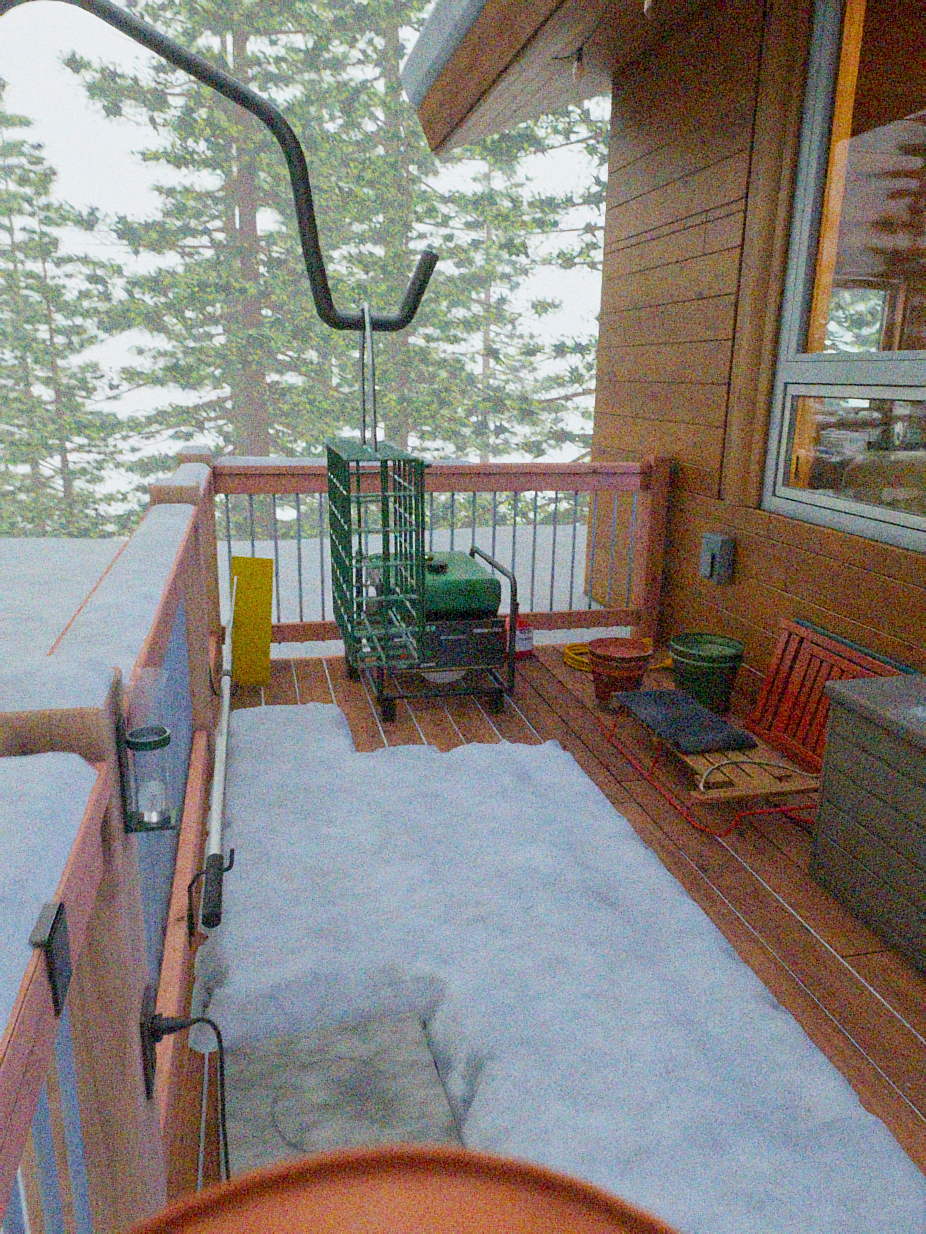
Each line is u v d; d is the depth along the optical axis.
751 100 3.582
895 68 5.025
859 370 3.074
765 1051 1.717
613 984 1.872
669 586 4.472
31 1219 1.053
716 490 3.980
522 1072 1.626
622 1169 1.451
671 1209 1.390
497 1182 0.405
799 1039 1.751
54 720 0.908
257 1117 1.562
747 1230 1.364
